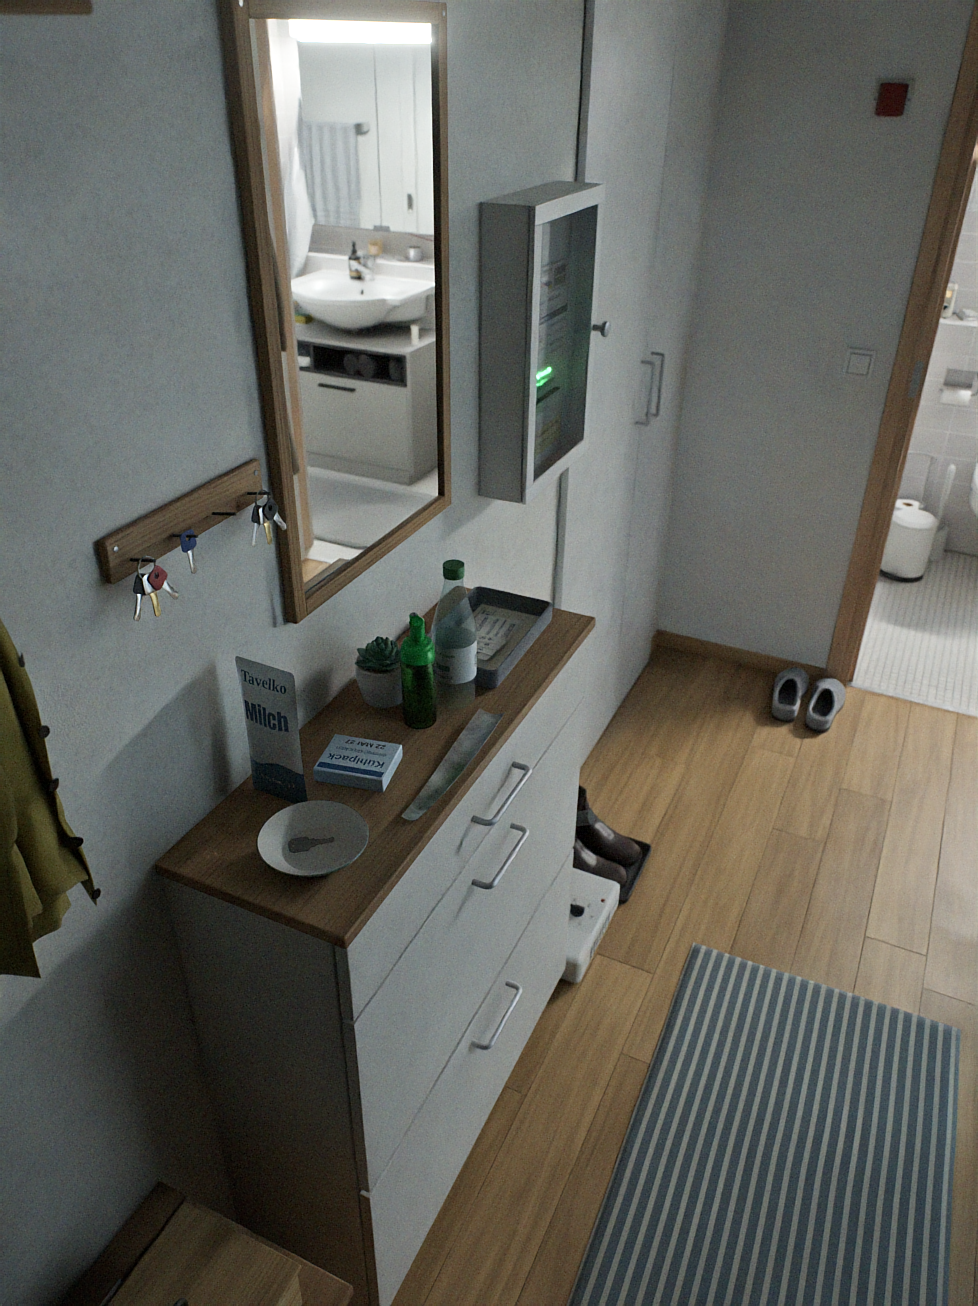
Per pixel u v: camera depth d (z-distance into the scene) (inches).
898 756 117.91
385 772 52.68
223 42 39.76
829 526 121.10
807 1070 81.63
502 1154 75.39
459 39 55.73
